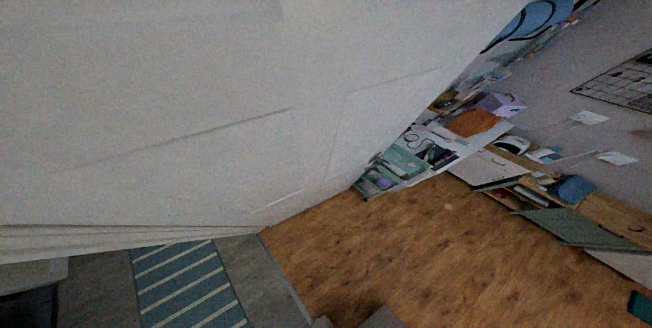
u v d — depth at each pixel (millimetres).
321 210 1617
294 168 482
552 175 1411
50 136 138
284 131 296
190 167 257
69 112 130
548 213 1381
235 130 238
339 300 1190
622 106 1011
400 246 1423
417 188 1793
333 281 1260
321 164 558
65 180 178
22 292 1190
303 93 231
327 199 1693
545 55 1111
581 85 1071
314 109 274
